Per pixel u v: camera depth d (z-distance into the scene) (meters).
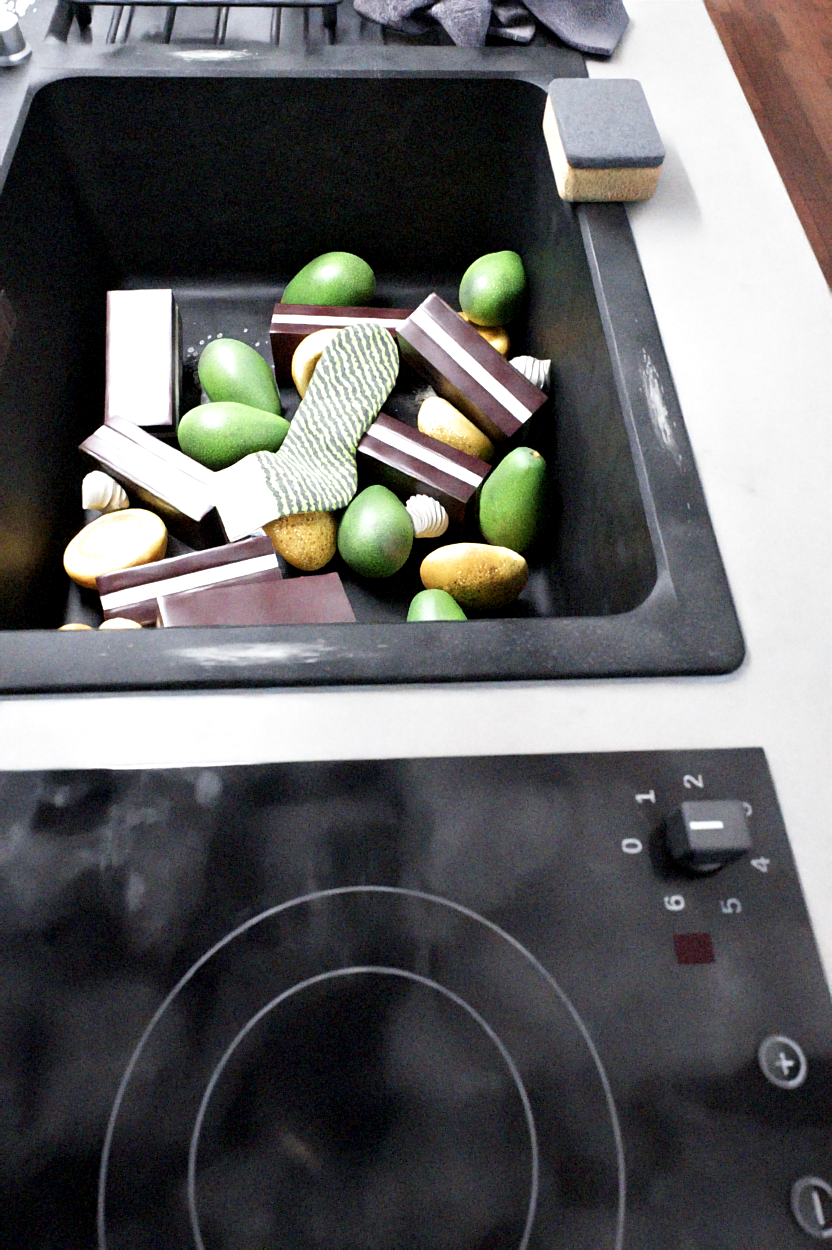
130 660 0.375
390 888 0.330
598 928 0.324
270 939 0.319
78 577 0.577
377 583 0.623
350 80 0.633
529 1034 0.305
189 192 0.703
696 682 0.384
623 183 0.543
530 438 0.685
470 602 0.576
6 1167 0.281
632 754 0.361
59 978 0.310
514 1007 0.309
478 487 0.610
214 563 0.558
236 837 0.338
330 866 0.334
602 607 0.504
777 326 0.507
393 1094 0.294
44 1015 0.304
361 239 0.747
